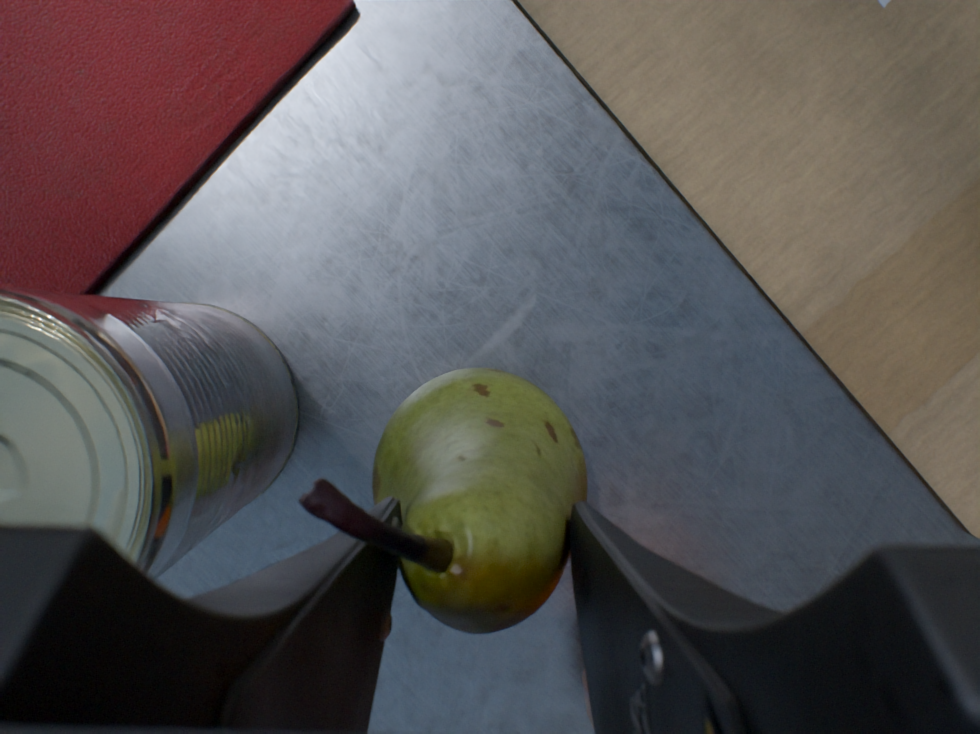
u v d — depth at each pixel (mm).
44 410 131
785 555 248
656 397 243
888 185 239
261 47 227
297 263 236
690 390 244
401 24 234
